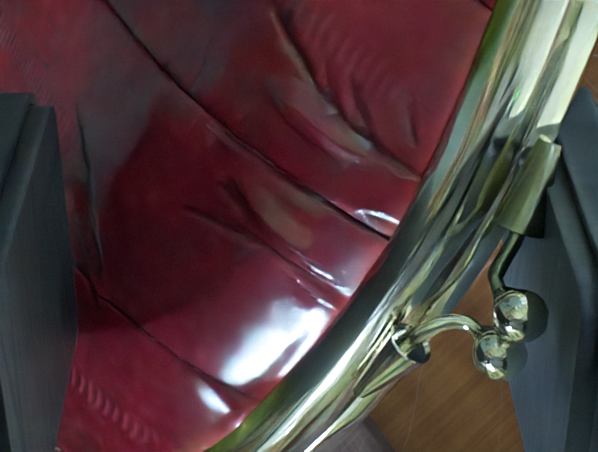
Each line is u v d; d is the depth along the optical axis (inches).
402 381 15.11
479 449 14.29
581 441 4.68
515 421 14.18
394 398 15.09
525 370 5.45
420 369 15.04
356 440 14.63
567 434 4.66
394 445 14.86
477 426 14.40
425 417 14.78
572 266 4.53
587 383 4.55
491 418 14.34
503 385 14.41
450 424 14.58
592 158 5.03
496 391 14.43
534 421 5.27
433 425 14.69
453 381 14.76
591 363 4.50
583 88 5.53
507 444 14.13
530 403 5.35
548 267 4.94
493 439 14.24
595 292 4.43
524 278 5.45
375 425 15.02
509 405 14.29
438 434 14.62
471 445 14.35
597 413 4.55
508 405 14.29
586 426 4.64
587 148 5.10
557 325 4.79
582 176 4.92
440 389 14.81
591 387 4.55
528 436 5.40
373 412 15.17
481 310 14.90
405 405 14.98
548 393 4.98
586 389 4.56
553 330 4.87
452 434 14.52
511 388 5.80
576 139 5.16
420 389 14.95
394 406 15.05
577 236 4.68
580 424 4.64
